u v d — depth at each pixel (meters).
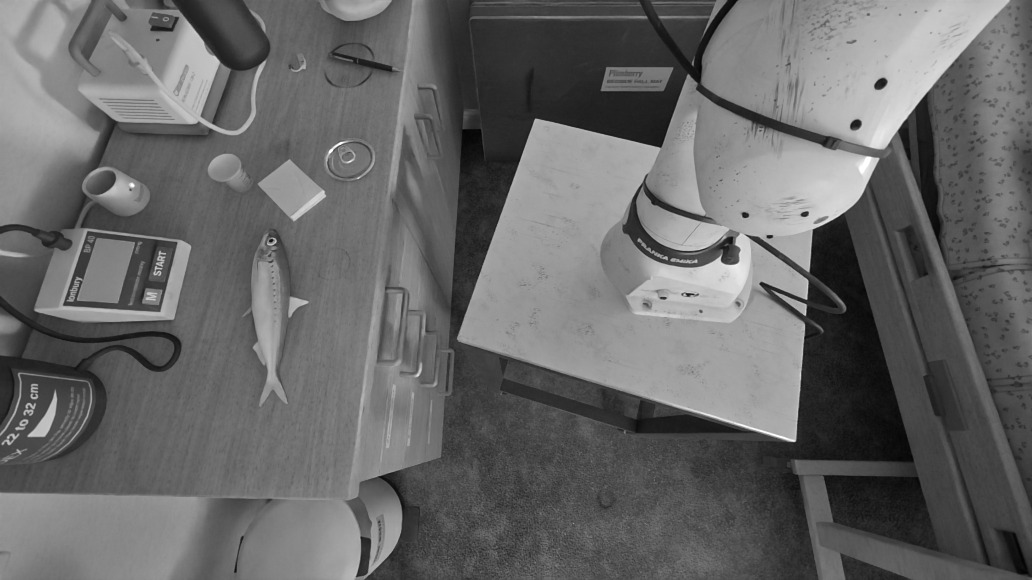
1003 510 0.795
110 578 0.710
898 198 1.022
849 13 0.209
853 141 0.233
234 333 0.568
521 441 1.326
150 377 0.550
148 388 0.545
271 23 0.758
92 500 0.679
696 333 0.589
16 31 0.570
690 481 1.281
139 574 0.765
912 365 0.982
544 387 1.380
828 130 0.232
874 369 1.384
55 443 0.487
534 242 0.639
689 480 1.282
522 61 1.213
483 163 1.674
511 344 0.587
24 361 0.475
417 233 0.882
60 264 0.531
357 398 0.537
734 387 0.564
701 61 0.332
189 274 0.597
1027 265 0.852
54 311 0.517
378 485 1.191
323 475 0.507
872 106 0.225
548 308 0.604
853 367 1.387
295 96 0.702
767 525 1.239
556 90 1.314
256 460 0.514
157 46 0.612
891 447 1.305
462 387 1.384
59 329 0.573
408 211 0.808
